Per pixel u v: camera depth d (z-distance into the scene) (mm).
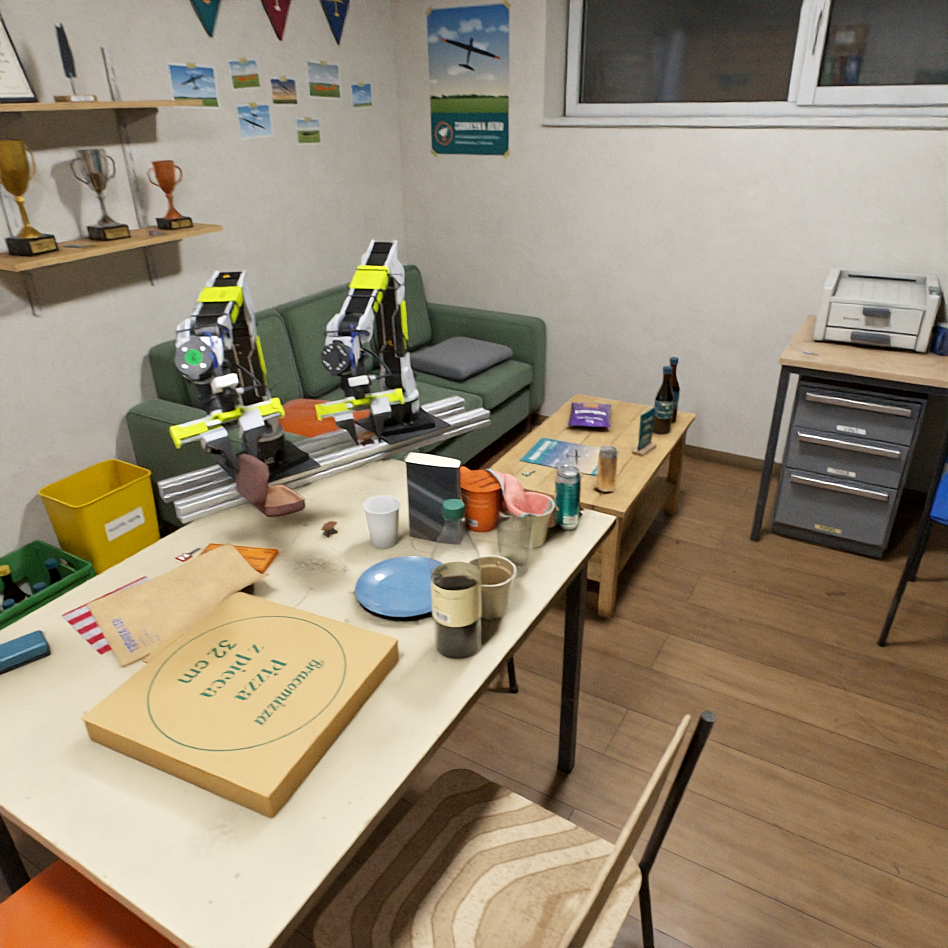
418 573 1430
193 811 966
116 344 2588
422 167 3661
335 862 899
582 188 3299
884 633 2311
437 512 1503
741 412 3340
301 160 3140
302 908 855
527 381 3499
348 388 1577
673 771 1917
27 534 2461
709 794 1852
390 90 3528
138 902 858
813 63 2804
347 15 3184
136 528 2523
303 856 907
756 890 1628
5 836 1315
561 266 3498
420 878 1195
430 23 3348
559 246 3464
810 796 1842
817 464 2695
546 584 1398
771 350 3166
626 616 2484
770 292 3075
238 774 964
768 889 1630
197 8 2556
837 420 2598
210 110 2706
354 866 1696
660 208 3163
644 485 2405
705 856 1703
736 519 3029
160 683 1116
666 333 3370
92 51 2297
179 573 1436
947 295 2764
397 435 1905
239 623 1241
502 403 3411
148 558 1500
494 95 3331
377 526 1485
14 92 1996
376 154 3543
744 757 1953
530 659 2305
